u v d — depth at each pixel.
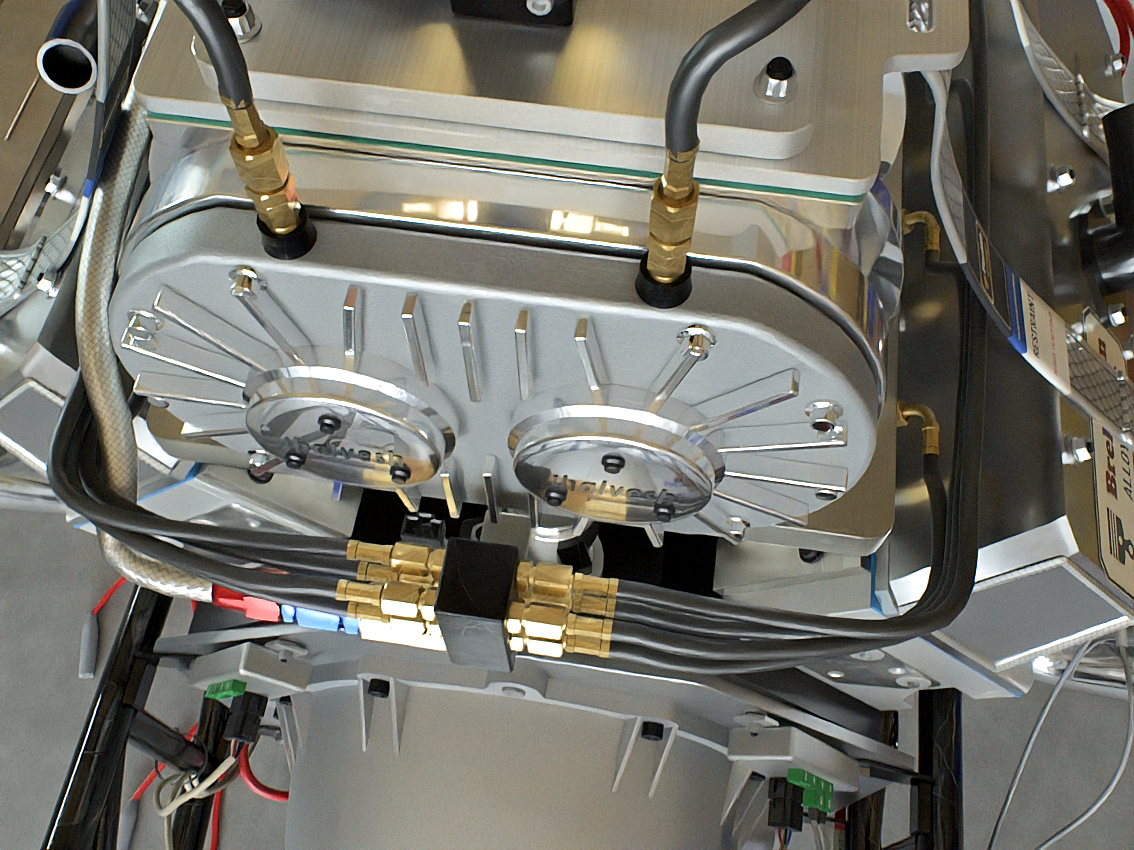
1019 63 0.703
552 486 0.411
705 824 0.751
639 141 0.346
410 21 0.356
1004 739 1.399
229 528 0.481
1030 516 0.564
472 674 0.720
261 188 0.319
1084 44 0.772
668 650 0.453
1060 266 0.631
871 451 0.396
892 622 0.462
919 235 0.700
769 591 0.665
